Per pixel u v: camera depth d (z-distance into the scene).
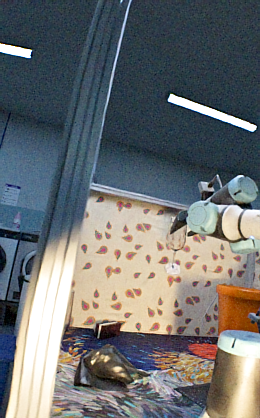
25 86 3.317
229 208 0.477
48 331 0.234
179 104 3.065
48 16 2.141
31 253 3.200
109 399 0.579
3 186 3.917
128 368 0.729
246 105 2.991
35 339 0.224
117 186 4.437
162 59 2.516
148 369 0.809
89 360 0.694
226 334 0.386
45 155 4.162
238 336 0.380
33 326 0.225
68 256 0.242
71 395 0.567
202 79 2.700
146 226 1.326
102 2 0.293
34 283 0.230
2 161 3.962
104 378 0.690
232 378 0.343
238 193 0.571
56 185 0.248
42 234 0.238
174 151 4.559
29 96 3.546
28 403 0.212
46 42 2.488
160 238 1.339
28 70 2.977
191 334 1.315
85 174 0.258
